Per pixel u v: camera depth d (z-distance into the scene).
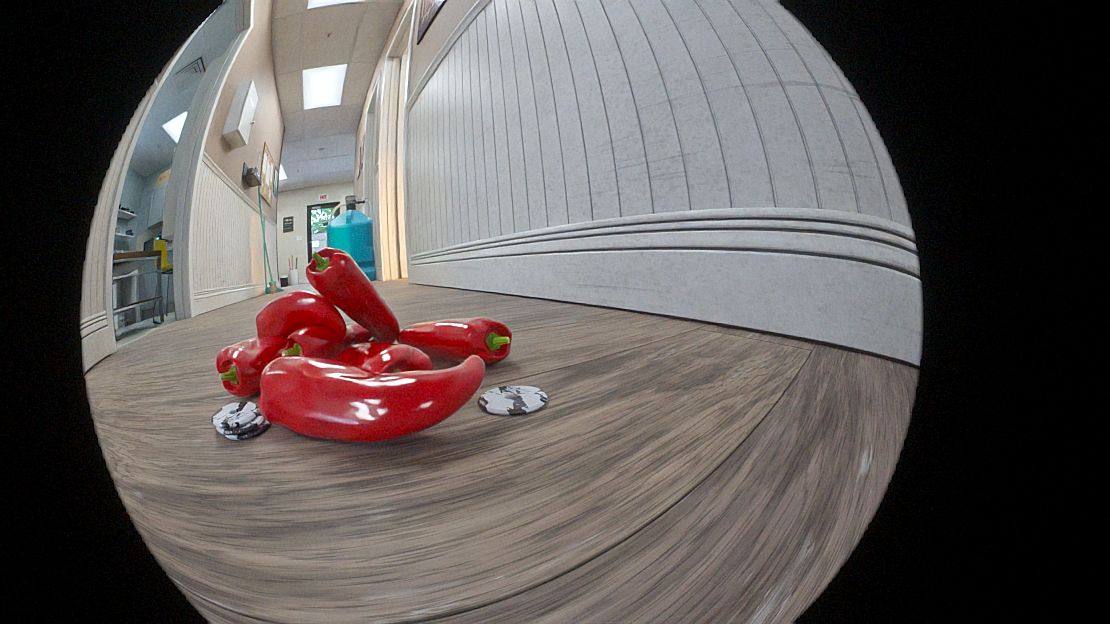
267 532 0.076
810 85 0.125
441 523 0.099
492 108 0.758
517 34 0.588
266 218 3.322
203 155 1.094
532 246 0.679
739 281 0.304
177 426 0.132
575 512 0.101
